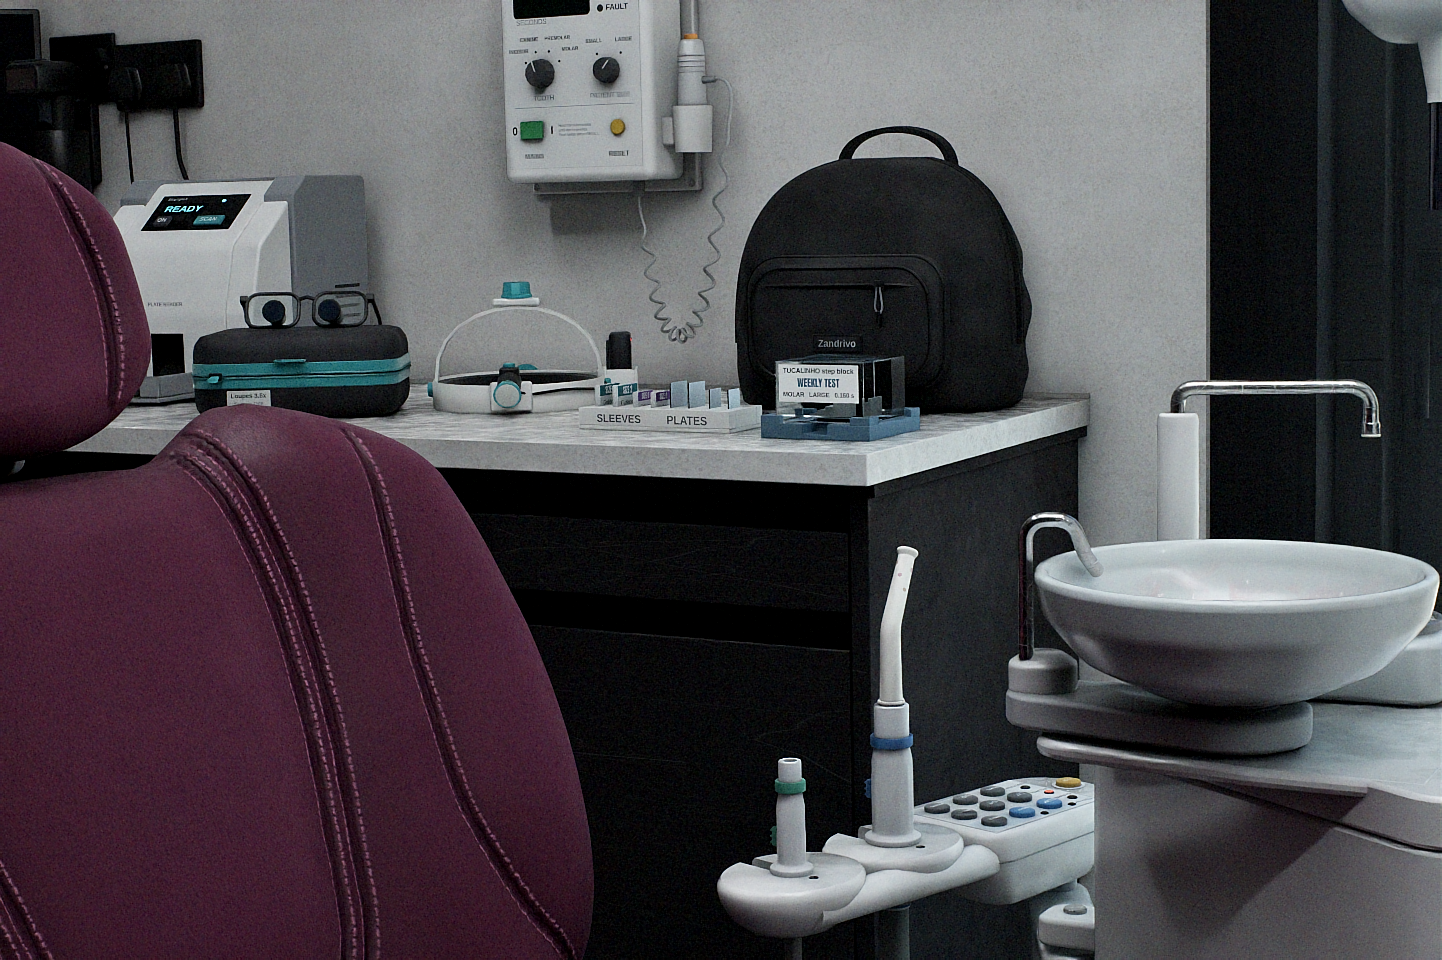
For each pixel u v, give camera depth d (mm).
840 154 2443
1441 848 1220
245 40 2924
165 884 1175
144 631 1222
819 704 2031
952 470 2130
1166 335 2387
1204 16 2329
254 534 1323
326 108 2875
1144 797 1428
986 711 2238
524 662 1431
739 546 2051
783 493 2060
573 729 2160
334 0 2850
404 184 2830
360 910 1298
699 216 2637
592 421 2226
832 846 1548
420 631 1386
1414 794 1228
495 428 2256
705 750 2093
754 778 2071
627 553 2109
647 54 2545
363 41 2836
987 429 2190
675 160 2599
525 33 2614
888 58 2502
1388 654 1270
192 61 2960
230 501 1320
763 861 1519
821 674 2026
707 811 2099
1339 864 1281
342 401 2392
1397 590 1248
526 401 2397
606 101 2573
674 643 2096
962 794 1657
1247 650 1231
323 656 1336
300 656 1324
